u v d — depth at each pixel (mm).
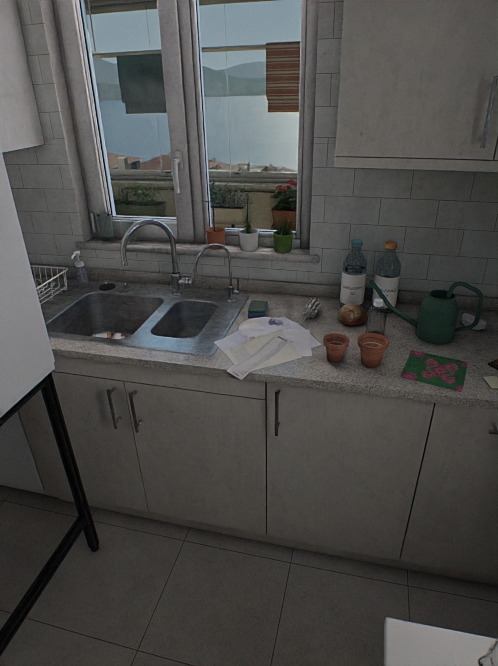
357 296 1708
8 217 1203
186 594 1700
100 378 1594
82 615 1633
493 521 1472
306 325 1646
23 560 1832
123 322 1983
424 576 1737
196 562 1817
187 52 1629
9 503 2092
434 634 850
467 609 1617
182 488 1764
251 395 1467
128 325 1984
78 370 1601
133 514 2023
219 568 1792
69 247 2059
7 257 1215
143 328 1649
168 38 1606
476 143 1201
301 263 1829
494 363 1392
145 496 1847
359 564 1792
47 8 1636
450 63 1131
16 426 1834
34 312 1342
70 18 1649
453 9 1077
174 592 1707
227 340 1549
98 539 1869
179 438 1638
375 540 1645
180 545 1887
